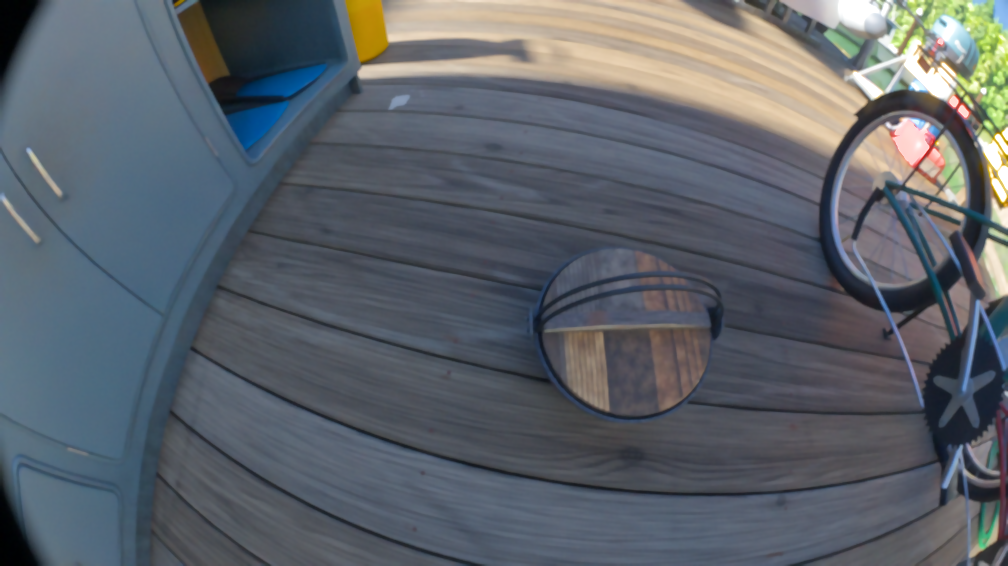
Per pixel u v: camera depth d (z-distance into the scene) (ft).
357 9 2.510
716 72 3.438
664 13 4.567
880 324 1.835
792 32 6.105
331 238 1.947
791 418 1.521
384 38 3.053
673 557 1.200
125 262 0.865
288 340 1.615
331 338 1.644
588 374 1.307
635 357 1.346
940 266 0.998
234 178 1.566
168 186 1.069
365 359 1.607
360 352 1.622
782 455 1.421
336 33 2.060
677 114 2.784
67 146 0.361
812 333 1.783
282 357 1.566
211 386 1.424
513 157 2.336
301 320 1.678
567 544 1.246
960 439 0.572
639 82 3.029
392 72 2.961
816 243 2.165
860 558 0.996
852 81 4.722
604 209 2.143
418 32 3.524
